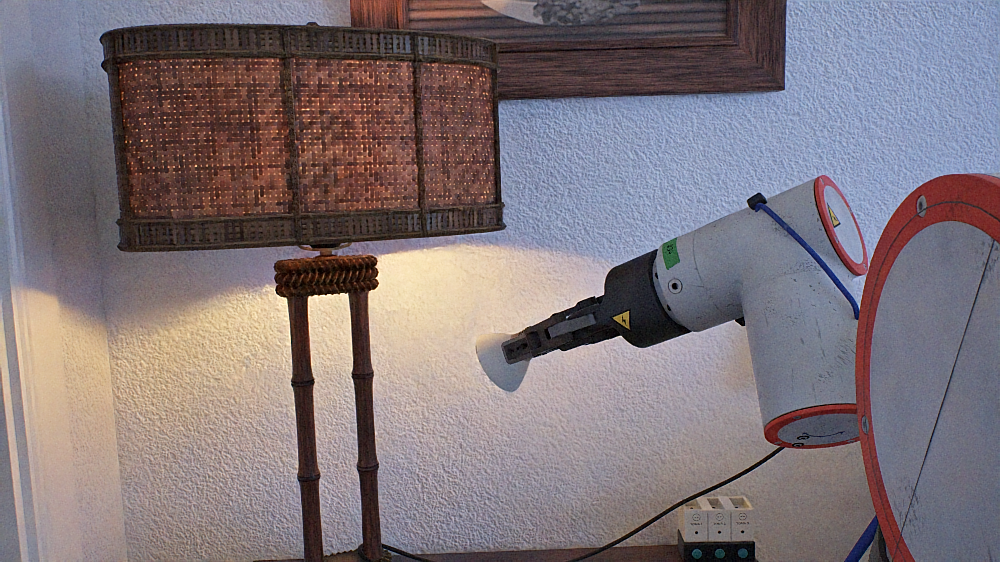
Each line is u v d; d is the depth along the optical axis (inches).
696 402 47.13
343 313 46.35
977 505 7.56
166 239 32.66
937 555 8.34
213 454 47.24
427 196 35.66
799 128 45.36
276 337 46.47
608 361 46.80
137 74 32.12
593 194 45.69
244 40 32.05
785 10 43.38
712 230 25.64
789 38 44.79
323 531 47.84
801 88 45.11
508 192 45.63
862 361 10.07
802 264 23.26
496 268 46.12
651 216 45.86
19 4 37.53
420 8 43.96
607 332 28.69
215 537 47.82
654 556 45.13
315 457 38.55
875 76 45.07
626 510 47.85
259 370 46.69
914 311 8.67
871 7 44.63
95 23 44.38
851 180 45.72
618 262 46.14
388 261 46.02
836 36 44.80
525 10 44.03
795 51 44.87
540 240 45.96
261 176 32.81
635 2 44.02
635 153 45.44
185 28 31.55
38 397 37.93
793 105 45.21
